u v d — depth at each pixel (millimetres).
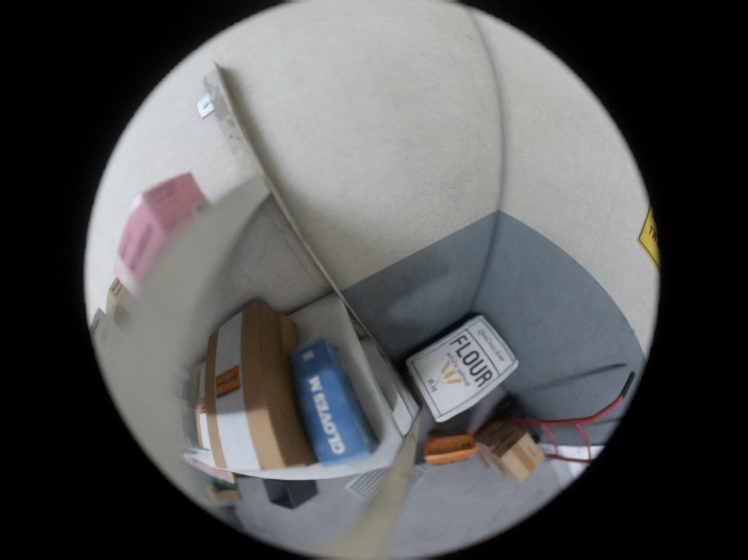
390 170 303
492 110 244
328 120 200
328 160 249
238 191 109
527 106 160
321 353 265
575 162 141
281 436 139
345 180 285
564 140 133
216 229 69
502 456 328
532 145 242
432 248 503
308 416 192
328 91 162
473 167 361
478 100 221
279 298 391
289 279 371
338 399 206
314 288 419
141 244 57
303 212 292
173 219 84
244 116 135
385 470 516
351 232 363
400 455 124
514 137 279
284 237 300
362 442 155
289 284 379
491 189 440
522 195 384
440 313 864
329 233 343
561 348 376
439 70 159
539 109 135
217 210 73
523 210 411
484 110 243
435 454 541
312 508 423
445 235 490
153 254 72
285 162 221
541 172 269
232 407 159
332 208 312
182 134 84
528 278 509
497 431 583
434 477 591
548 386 448
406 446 165
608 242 128
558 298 375
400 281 540
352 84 164
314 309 417
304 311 421
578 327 286
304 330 380
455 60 133
